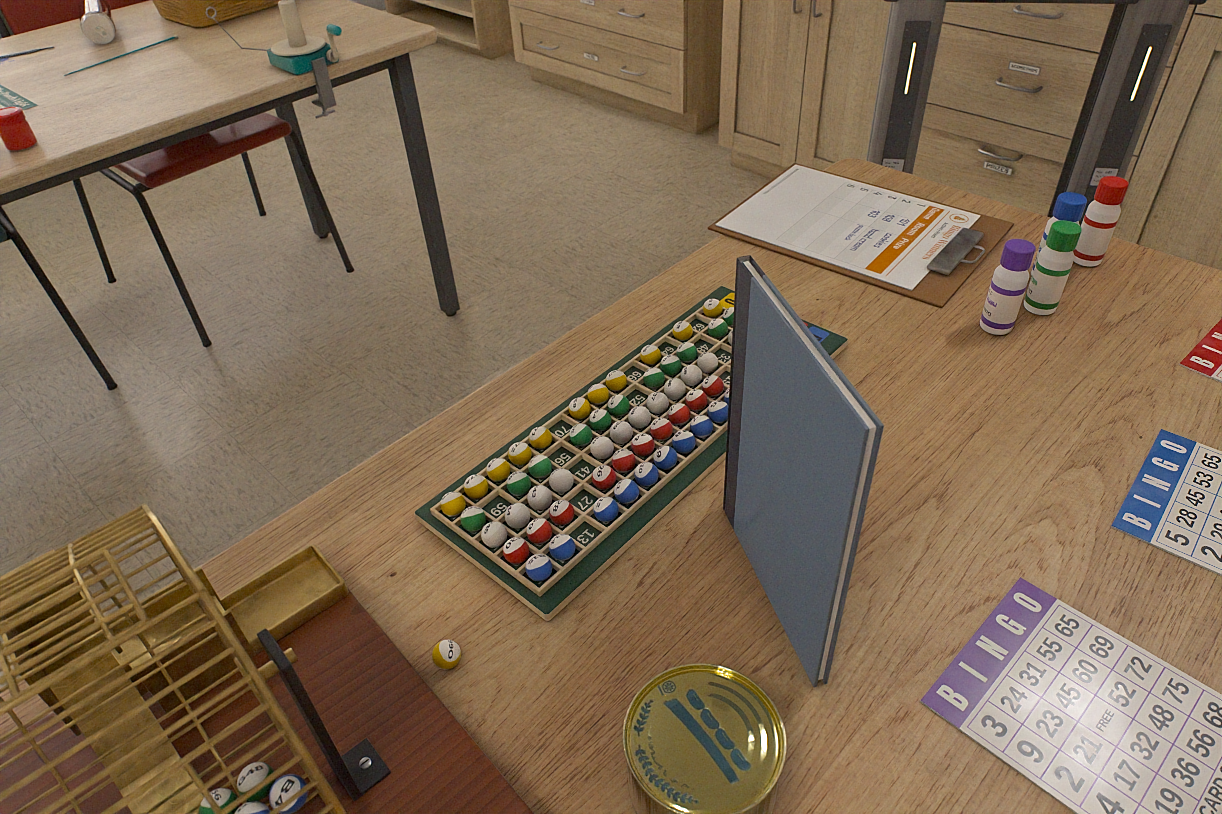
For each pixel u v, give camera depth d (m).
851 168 1.235
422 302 2.357
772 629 0.659
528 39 3.367
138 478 1.885
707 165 2.902
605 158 2.983
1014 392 0.852
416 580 0.713
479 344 2.196
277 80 1.631
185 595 0.633
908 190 1.177
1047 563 0.693
